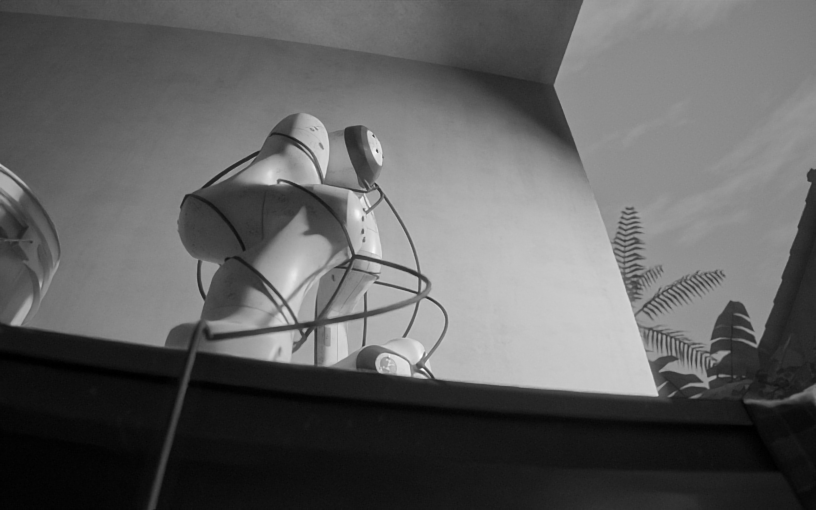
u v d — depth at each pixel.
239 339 0.524
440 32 2.559
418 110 2.342
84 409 0.412
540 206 2.035
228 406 0.435
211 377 0.439
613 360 1.600
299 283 0.722
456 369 1.496
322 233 0.757
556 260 1.852
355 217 0.784
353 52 2.608
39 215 0.808
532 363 1.549
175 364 0.442
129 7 2.467
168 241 1.633
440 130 2.265
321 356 1.066
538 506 0.587
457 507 0.587
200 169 1.873
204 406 0.432
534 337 1.613
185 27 2.541
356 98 2.329
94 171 1.784
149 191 1.762
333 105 2.266
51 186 1.705
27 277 0.783
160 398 0.430
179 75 2.253
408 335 1.547
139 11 2.482
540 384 1.504
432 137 2.221
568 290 1.766
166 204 1.735
